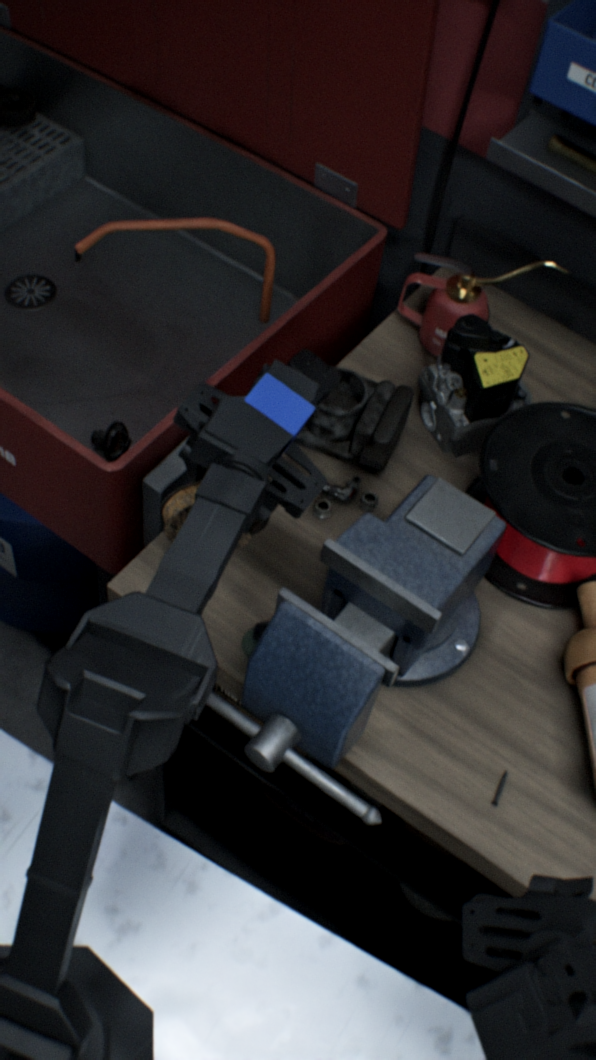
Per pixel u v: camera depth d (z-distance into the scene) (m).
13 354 1.615
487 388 1.247
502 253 1.473
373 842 1.496
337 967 1.010
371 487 1.302
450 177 1.481
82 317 1.670
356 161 1.486
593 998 0.653
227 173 1.645
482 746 1.129
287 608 0.995
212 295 1.722
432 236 1.531
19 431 1.326
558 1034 0.588
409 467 1.325
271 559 1.232
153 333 1.664
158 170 1.735
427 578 1.032
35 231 1.770
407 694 1.154
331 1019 0.982
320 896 1.815
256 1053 0.958
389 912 1.810
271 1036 0.968
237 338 1.675
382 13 1.270
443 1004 0.999
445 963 1.769
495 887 1.475
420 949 1.779
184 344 1.658
